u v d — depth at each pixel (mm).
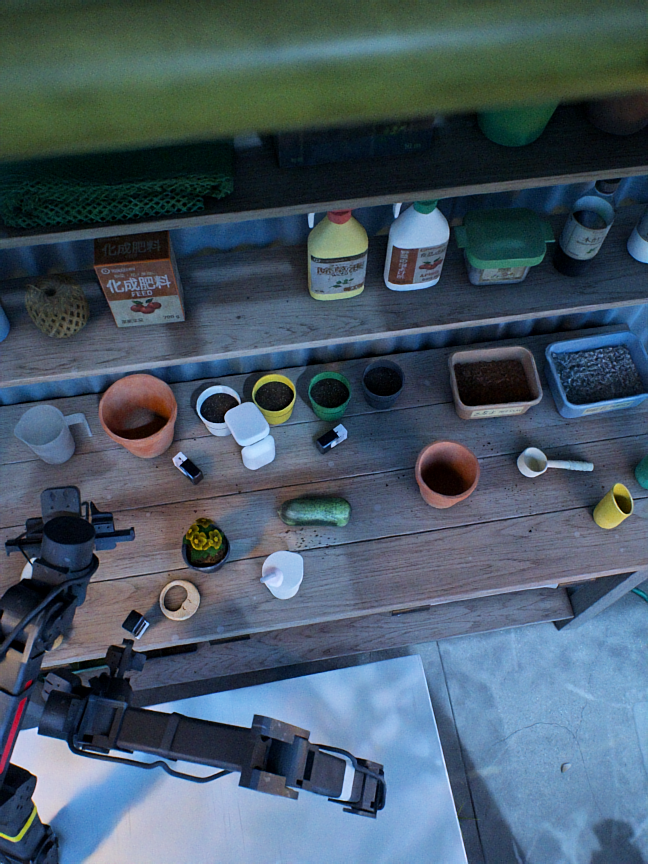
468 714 2181
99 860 1292
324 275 1249
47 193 929
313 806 1334
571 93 205
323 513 1532
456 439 1662
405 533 1569
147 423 1656
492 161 1028
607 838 2054
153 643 1465
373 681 1425
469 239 1263
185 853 1299
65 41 180
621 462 1647
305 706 1404
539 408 1698
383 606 1504
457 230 1271
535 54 193
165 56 182
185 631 1475
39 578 963
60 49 180
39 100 182
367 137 994
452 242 1373
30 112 183
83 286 1316
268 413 1601
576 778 2115
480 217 1284
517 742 2152
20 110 182
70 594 970
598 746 2152
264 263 1344
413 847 1310
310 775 1055
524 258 1250
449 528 1576
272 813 1328
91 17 182
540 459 1630
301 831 1317
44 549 960
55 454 1628
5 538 1547
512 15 189
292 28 184
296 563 1442
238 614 1491
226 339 1276
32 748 1364
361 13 187
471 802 2090
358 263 1238
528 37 191
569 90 204
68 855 1294
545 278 1343
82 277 1324
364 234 1204
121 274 1163
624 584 1831
